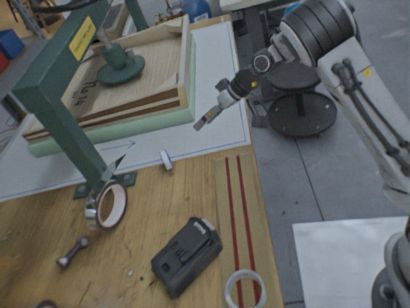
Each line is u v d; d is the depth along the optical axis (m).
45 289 0.682
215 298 0.587
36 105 0.663
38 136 0.957
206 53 1.250
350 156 1.805
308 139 1.960
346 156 1.810
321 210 1.608
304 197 1.679
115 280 0.657
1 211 0.872
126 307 0.615
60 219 0.803
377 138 0.381
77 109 1.039
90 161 0.764
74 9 0.862
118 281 0.654
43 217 0.822
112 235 0.733
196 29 1.432
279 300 0.563
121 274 0.662
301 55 0.373
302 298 1.359
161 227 0.716
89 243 0.733
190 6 2.817
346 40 0.364
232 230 0.669
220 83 0.680
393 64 2.305
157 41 1.287
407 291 0.492
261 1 1.817
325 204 1.627
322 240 0.755
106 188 0.707
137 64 1.090
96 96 1.073
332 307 0.662
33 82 0.647
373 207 1.568
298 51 0.371
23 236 0.794
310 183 1.739
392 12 2.810
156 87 1.033
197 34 1.392
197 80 1.121
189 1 2.838
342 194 1.647
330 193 1.665
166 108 0.928
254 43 2.022
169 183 0.802
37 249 0.757
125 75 1.053
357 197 1.620
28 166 0.980
